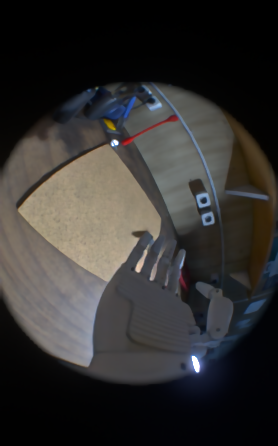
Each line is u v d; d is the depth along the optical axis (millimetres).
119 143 353
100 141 266
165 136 410
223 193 448
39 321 85
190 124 325
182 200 566
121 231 272
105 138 288
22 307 73
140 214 358
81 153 207
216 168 401
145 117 373
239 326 1134
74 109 124
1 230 72
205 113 253
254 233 422
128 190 330
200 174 454
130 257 134
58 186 156
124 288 68
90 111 201
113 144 307
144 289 79
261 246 339
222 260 627
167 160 481
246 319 931
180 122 337
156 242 164
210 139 331
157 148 462
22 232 102
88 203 207
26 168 103
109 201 257
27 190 110
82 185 200
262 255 327
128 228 296
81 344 119
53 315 108
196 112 270
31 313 80
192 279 847
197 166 439
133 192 351
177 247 632
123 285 71
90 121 235
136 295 68
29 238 111
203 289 110
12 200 88
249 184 341
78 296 155
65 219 163
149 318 53
